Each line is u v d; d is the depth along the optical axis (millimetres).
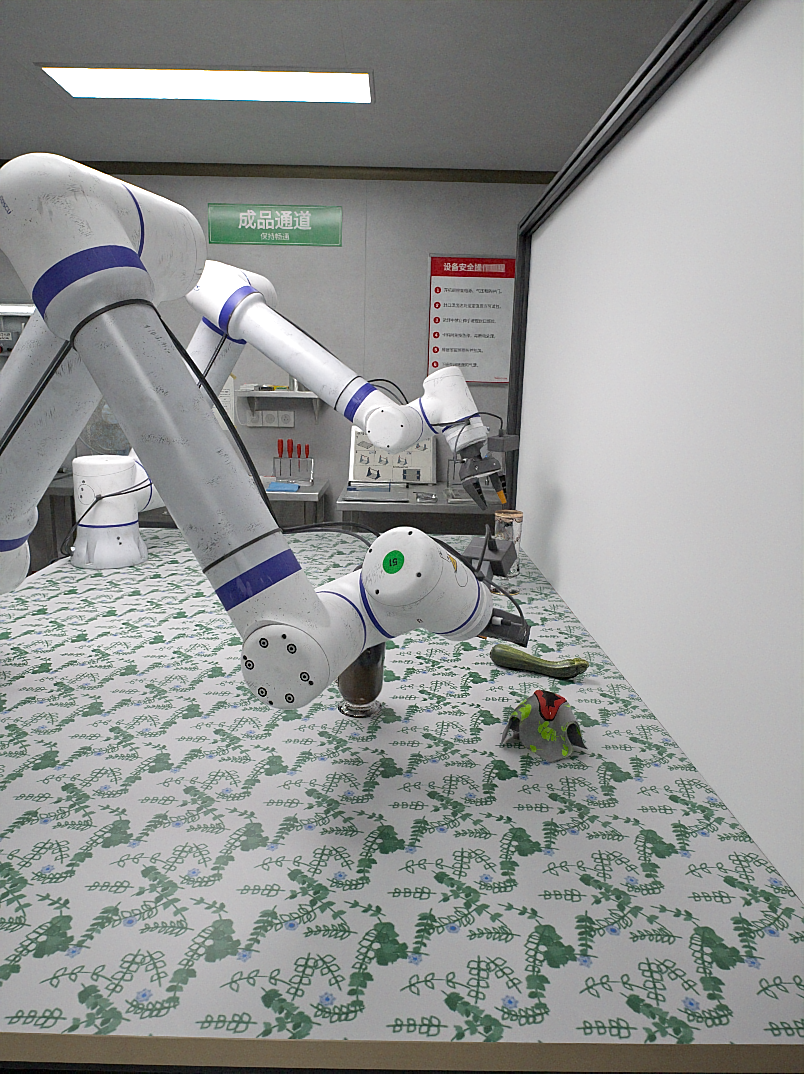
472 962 615
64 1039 538
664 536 1070
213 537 761
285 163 3553
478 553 1026
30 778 880
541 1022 557
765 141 797
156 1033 539
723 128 901
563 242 1754
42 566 4068
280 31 2208
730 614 858
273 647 752
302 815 820
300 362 1643
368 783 890
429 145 3236
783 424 750
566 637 1432
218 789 868
